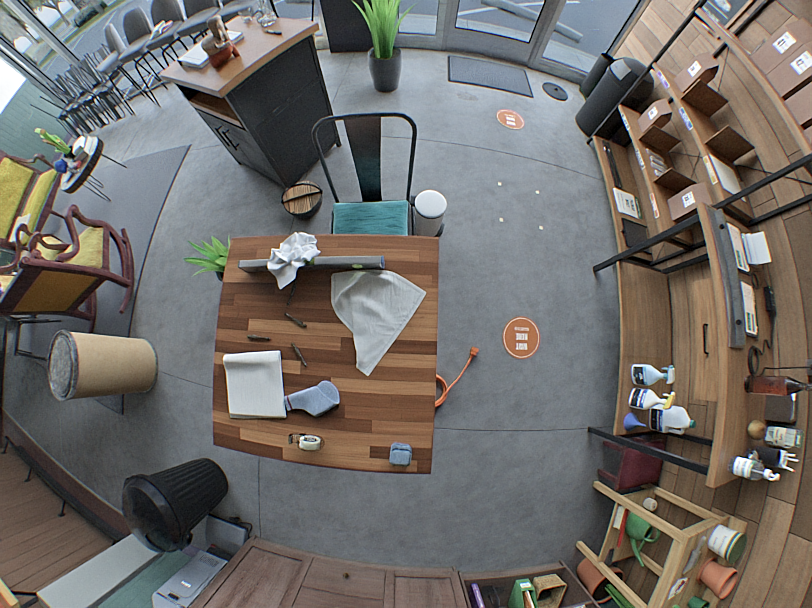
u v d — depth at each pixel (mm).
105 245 1240
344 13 1484
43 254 1096
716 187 669
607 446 1280
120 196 1645
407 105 1750
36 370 1342
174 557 998
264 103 941
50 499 919
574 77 1836
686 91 705
